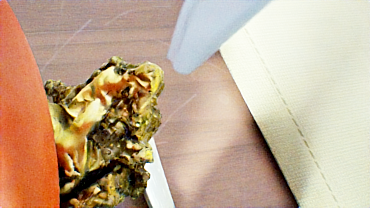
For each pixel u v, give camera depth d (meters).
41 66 0.250
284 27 0.310
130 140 0.215
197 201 0.251
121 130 0.214
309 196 0.268
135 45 0.274
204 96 0.277
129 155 0.214
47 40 0.257
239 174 0.265
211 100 0.277
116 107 0.214
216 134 0.270
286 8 0.318
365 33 0.335
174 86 0.273
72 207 0.213
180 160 0.257
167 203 0.237
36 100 0.120
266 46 0.299
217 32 0.080
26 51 0.124
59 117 0.213
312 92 0.297
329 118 0.294
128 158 0.213
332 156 0.284
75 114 0.214
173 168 0.253
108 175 0.213
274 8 0.314
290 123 0.283
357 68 0.319
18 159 0.107
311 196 0.269
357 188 0.281
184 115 0.268
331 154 0.284
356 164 0.287
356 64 0.320
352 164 0.286
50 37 0.258
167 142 0.258
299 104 0.290
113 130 0.214
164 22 0.287
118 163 0.218
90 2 0.275
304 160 0.276
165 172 0.251
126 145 0.214
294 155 0.275
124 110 0.214
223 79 0.286
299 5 0.323
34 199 0.110
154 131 0.221
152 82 0.212
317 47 0.314
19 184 0.106
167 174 0.251
